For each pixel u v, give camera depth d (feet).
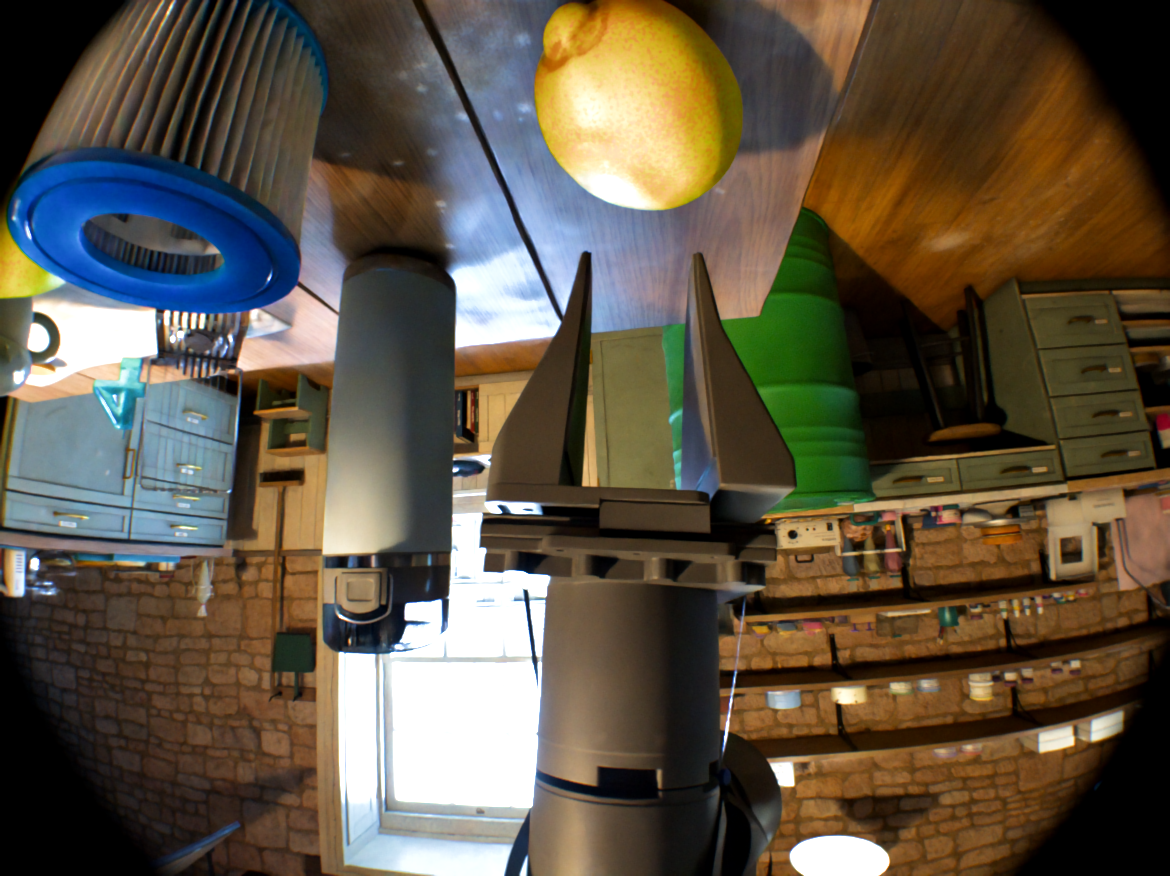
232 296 0.711
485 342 1.717
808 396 4.766
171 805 8.905
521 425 0.496
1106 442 6.083
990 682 6.981
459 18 0.658
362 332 1.109
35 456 5.495
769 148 0.925
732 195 1.055
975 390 6.848
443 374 1.171
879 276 6.781
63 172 0.435
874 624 8.090
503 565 0.497
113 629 9.908
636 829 0.429
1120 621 7.429
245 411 10.295
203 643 9.561
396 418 1.072
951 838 7.141
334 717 8.676
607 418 7.113
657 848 0.425
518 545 0.478
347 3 0.618
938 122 4.134
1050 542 7.186
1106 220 5.364
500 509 0.504
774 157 0.948
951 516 7.074
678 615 0.505
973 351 6.891
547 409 0.501
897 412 8.407
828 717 7.874
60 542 5.641
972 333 6.910
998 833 6.999
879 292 7.229
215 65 0.572
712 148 0.643
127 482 6.799
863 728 7.753
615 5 0.563
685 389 0.626
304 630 9.327
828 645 8.128
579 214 1.097
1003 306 7.074
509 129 0.861
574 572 0.491
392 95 0.773
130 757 9.207
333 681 8.823
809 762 7.752
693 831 0.443
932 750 7.508
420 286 1.161
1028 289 6.895
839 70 0.755
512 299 1.443
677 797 0.446
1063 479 6.132
